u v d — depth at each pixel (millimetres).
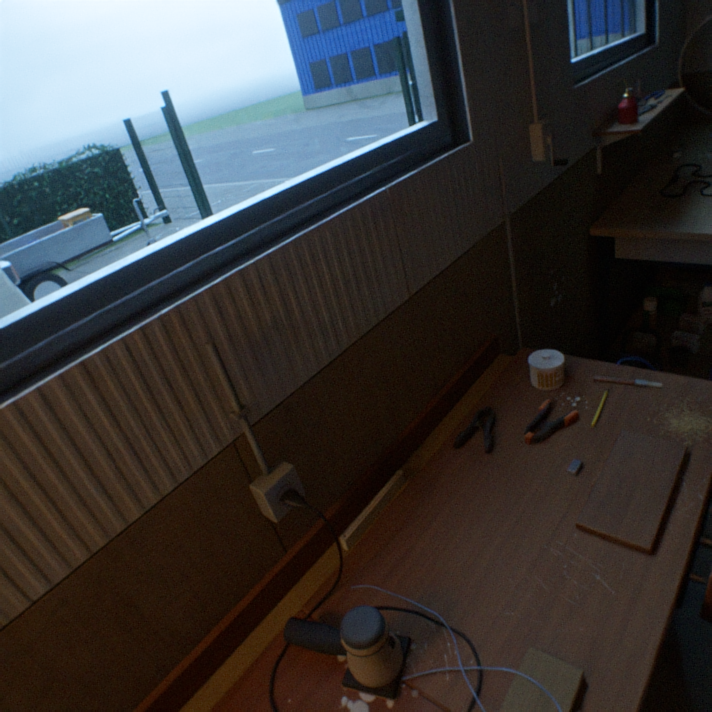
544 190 1764
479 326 1550
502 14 1379
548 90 1674
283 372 982
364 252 1102
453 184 1321
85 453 716
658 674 1439
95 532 744
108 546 763
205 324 836
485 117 1391
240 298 880
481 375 1566
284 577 1043
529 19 1491
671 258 2086
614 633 790
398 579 979
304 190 1013
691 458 1046
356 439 1185
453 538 1031
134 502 787
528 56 1513
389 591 961
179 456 837
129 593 802
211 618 940
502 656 805
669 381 1267
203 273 873
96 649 771
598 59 2130
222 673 935
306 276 987
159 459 809
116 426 746
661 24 2671
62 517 704
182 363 815
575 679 730
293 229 1001
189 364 825
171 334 792
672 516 943
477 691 763
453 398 1454
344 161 1083
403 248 1203
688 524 919
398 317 1231
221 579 945
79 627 744
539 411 1277
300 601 1037
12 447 641
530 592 889
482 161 1414
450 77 1306
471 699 755
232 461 923
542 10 1559
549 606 858
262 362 939
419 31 1212
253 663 894
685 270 3067
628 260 2210
